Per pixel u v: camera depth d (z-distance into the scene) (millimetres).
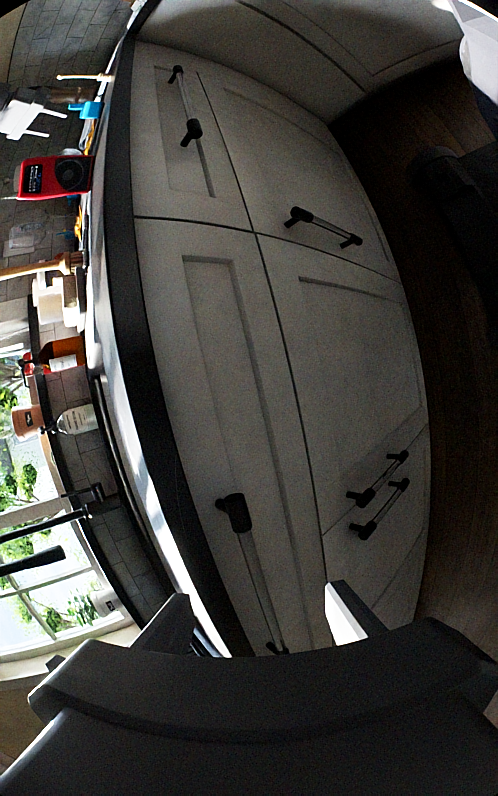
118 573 670
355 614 64
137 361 186
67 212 596
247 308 283
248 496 279
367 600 465
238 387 279
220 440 254
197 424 240
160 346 222
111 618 718
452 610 716
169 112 221
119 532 695
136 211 203
